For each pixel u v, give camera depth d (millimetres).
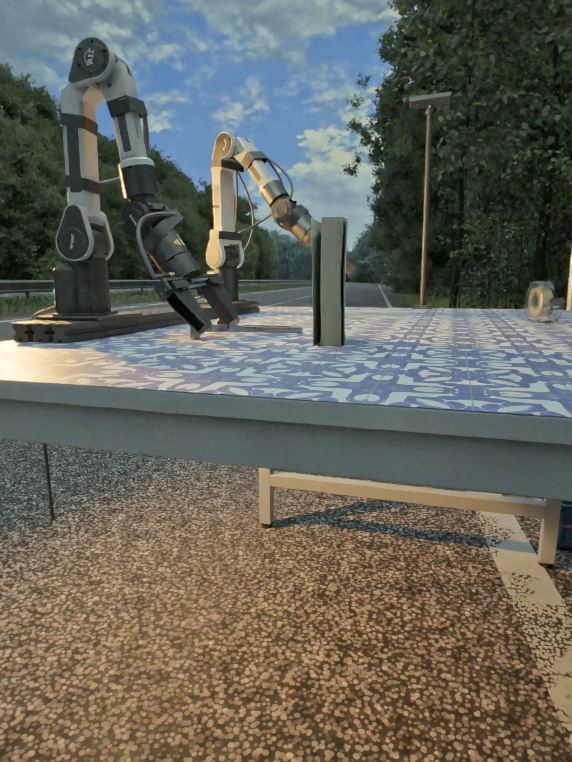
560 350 680
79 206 843
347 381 480
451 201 18247
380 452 407
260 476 1959
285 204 1257
